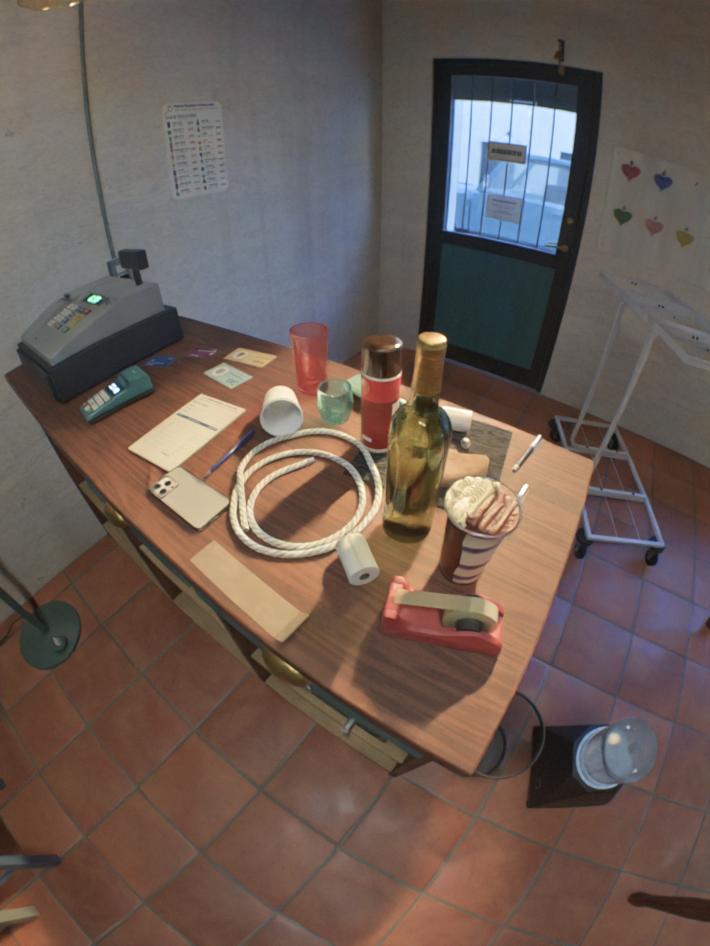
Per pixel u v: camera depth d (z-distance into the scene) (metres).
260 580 0.514
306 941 0.564
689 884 0.455
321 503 0.618
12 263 0.909
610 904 0.515
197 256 1.514
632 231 1.564
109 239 1.149
